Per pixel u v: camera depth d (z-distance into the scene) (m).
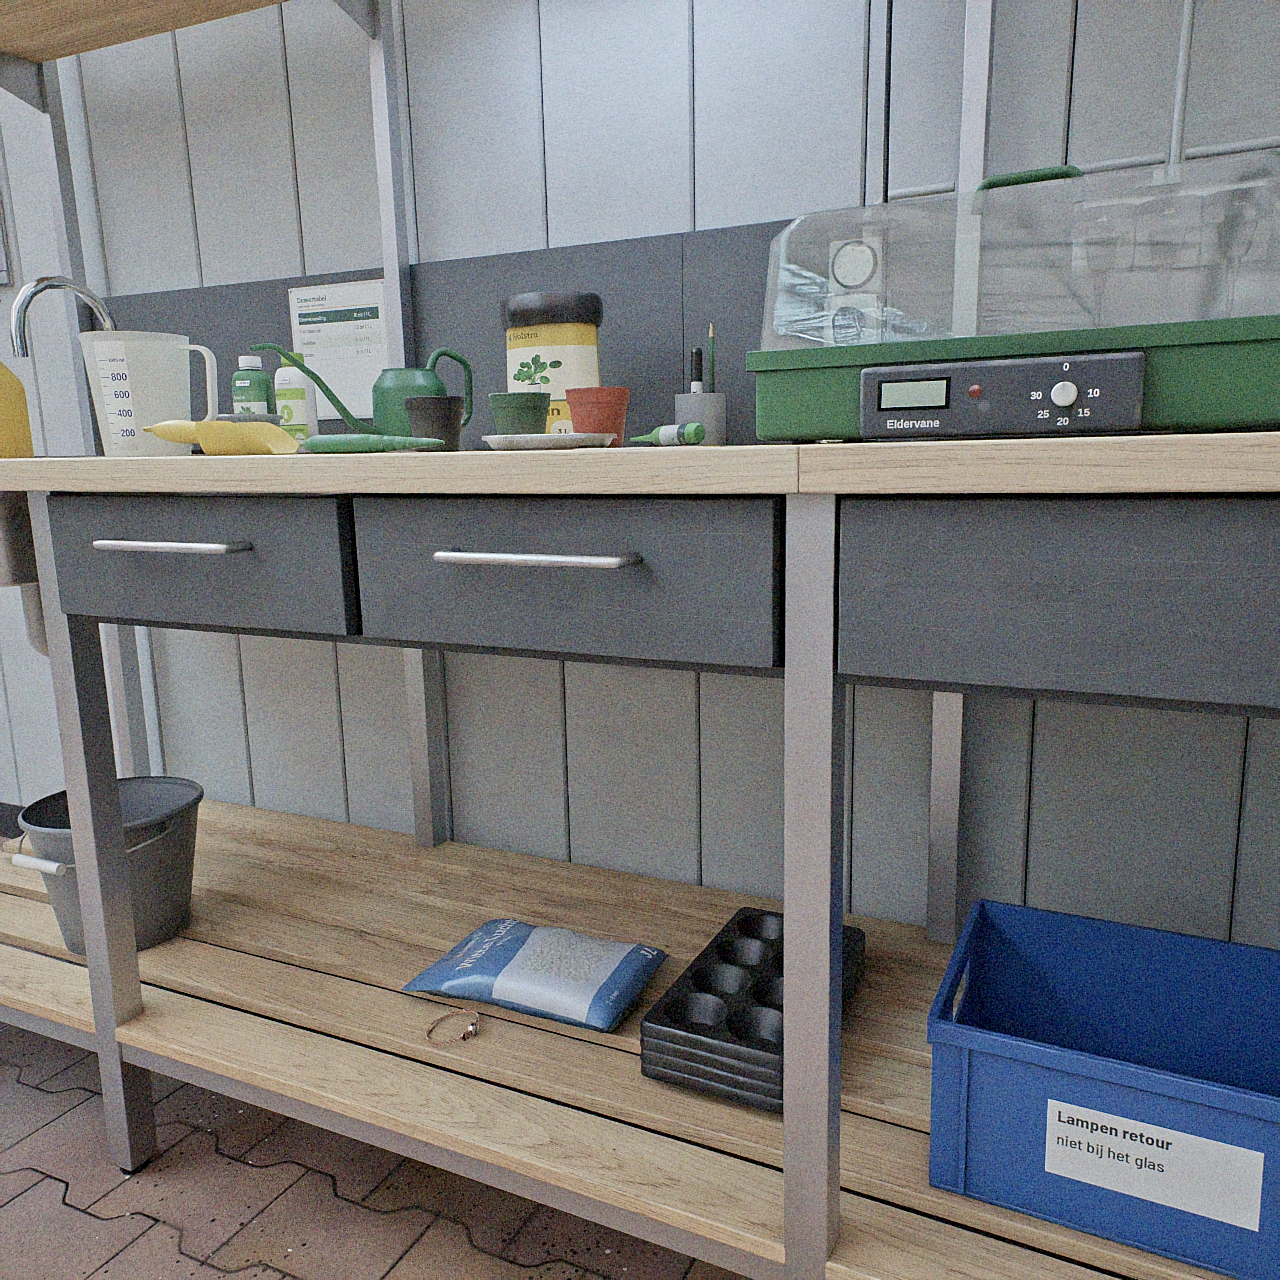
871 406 0.819
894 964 1.409
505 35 1.603
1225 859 1.364
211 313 1.912
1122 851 1.417
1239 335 0.727
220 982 1.403
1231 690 0.682
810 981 0.866
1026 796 1.462
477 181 1.668
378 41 1.622
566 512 0.877
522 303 1.377
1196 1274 0.892
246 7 1.701
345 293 1.766
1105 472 0.673
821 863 0.842
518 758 1.836
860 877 1.591
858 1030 1.254
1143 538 0.688
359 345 1.773
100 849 1.263
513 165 1.635
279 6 1.778
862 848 1.581
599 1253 1.197
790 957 0.870
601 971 1.298
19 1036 1.678
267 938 1.526
